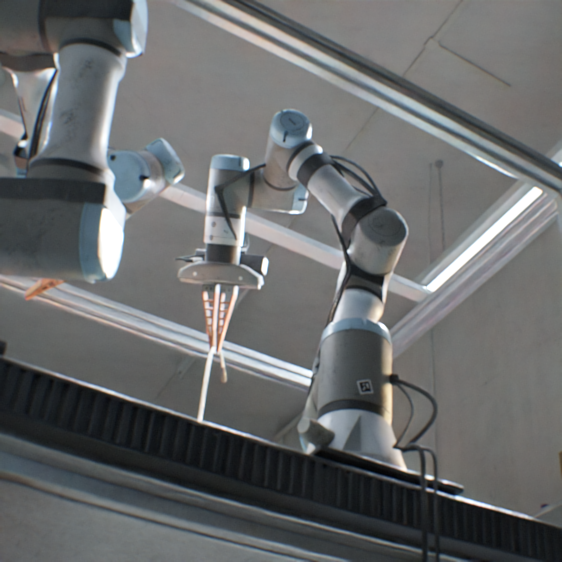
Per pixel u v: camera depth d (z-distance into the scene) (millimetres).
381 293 1139
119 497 630
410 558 760
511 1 2679
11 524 823
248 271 1230
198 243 3810
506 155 1229
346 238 1121
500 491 3027
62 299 1604
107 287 4135
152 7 2767
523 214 1372
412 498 740
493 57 2872
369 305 1117
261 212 3613
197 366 4728
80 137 754
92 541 845
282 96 3072
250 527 678
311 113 3134
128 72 3005
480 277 1480
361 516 696
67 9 784
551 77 2927
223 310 1242
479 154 1231
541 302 3195
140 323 1674
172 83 3041
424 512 700
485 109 3070
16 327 4499
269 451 682
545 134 3153
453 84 2983
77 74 770
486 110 3074
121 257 3926
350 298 1119
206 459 646
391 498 728
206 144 3292
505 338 3342
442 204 3512
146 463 630
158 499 647
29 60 828
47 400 601
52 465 623
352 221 1091
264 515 699
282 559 713
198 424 658
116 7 785
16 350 4706
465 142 1215
